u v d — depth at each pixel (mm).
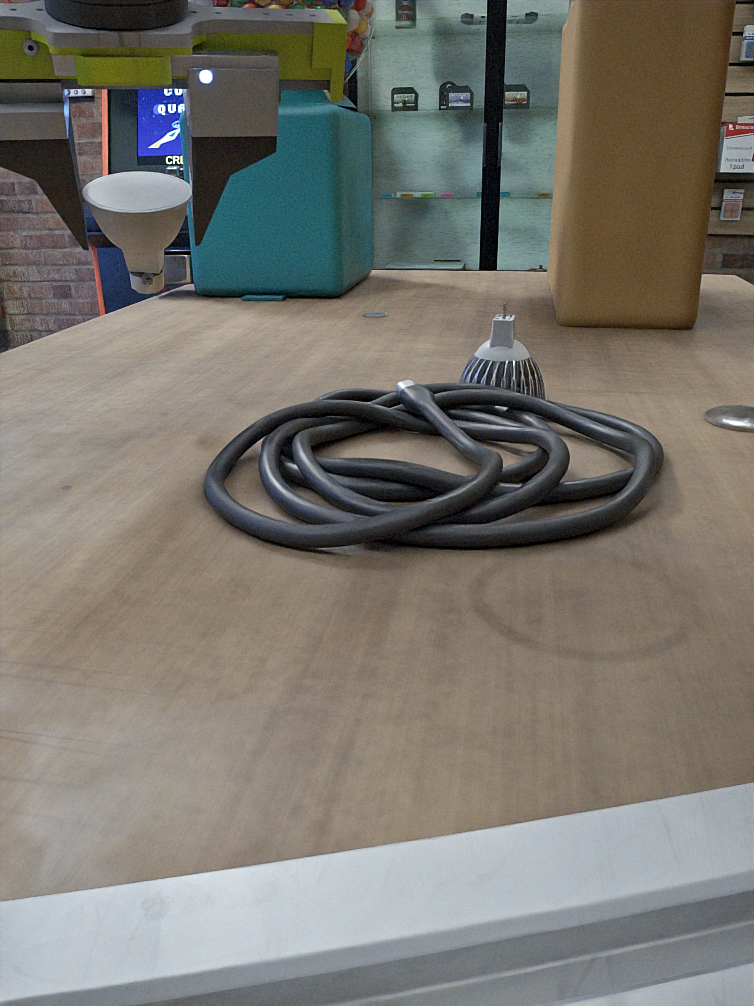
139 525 285
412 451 354
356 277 810
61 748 175
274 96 337
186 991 81
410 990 87
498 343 407
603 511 272
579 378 469
